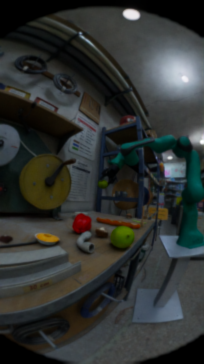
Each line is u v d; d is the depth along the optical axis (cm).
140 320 26.4
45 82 48.4
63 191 48.9
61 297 7.8
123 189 98.8
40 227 34.7
